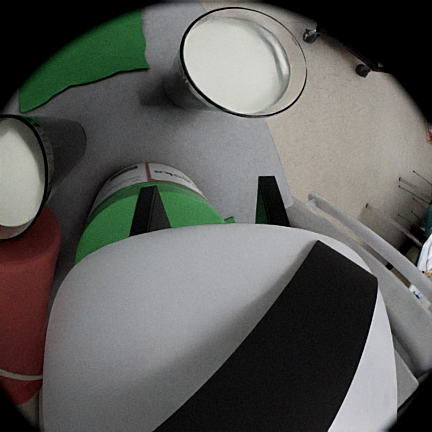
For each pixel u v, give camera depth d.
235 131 0.226
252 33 0.080
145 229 0.050
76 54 0.123
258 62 0.093
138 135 0.200
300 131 1.162
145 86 0.173
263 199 0.054
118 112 0.180
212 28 0.075
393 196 1.753
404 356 0.140
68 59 0.123
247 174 0.258
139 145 0.206
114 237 0.144
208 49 0.083
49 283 0.158
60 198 0.205
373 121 1.229
